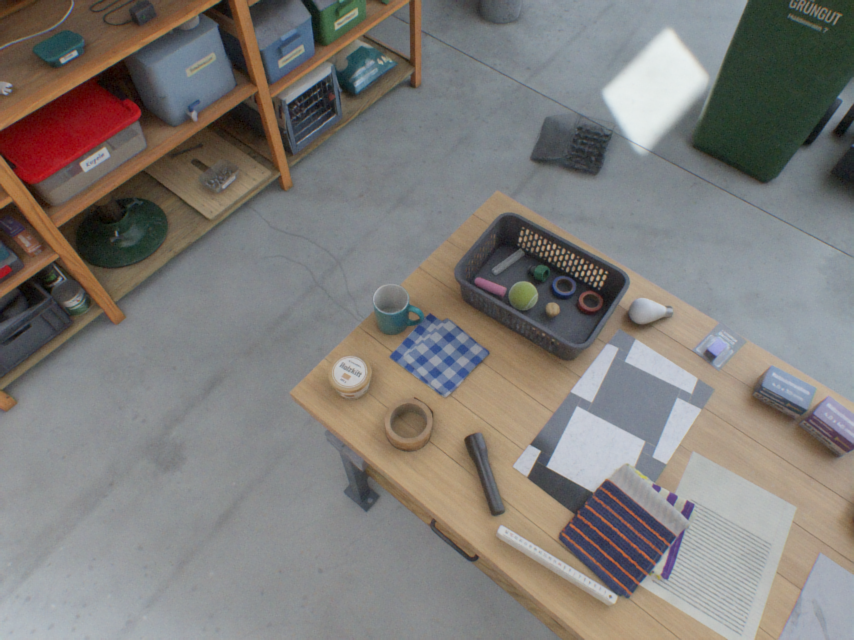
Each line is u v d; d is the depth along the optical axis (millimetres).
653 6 3379
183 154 2594
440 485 1254
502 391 1361
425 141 2839
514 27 3271
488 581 1894
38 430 2116
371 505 1998
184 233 2404
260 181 2526
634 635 1122
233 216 2599
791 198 2695
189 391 2196
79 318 2205
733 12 3361
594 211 2643
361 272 2465
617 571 1165
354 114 2754
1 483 2024
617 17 3326
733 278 2478
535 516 1226
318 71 2478
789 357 2301
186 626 1821
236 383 2214
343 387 1294
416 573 1903
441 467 1273
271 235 2552
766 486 1263
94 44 1771
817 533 1218
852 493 1259
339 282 2440
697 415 1337
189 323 2336
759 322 2376
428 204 2649
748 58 2397
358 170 2742
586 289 1495
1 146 1859
